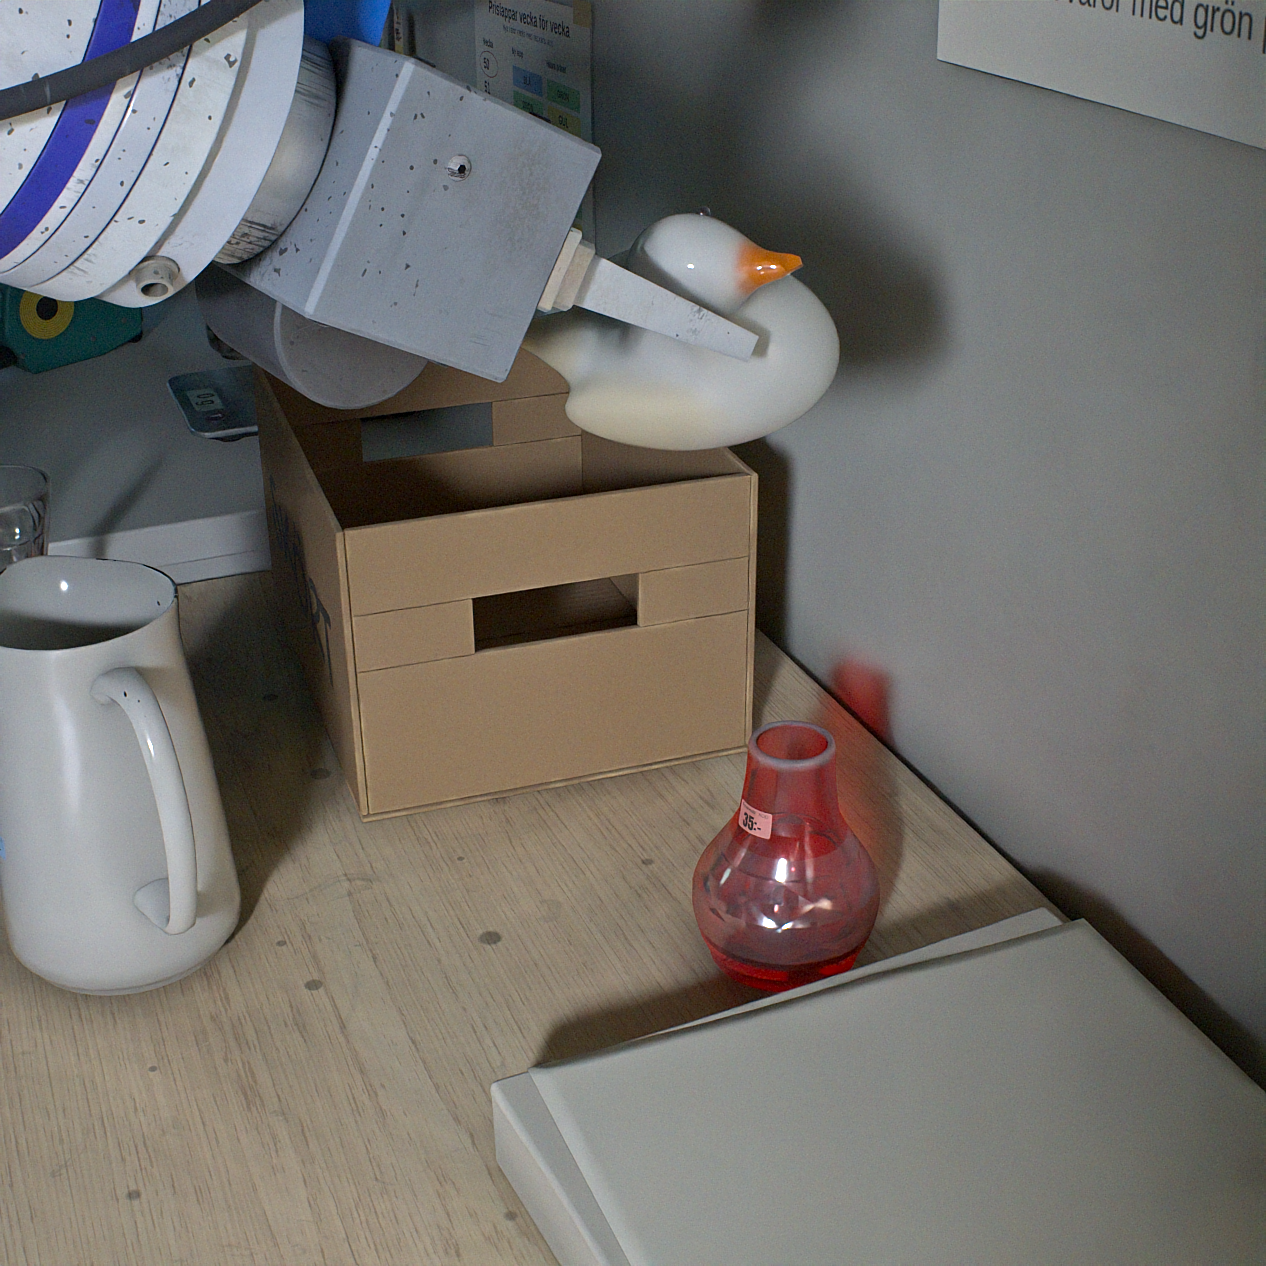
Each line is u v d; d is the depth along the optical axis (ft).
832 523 3.611
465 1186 2.379
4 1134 2.454
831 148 3.330
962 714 3.244
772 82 3.507
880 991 2.530
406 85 1.235
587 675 3.263
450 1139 2.466
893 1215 2.121
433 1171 2.405
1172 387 2.504
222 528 4.264
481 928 2.935
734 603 3.307
